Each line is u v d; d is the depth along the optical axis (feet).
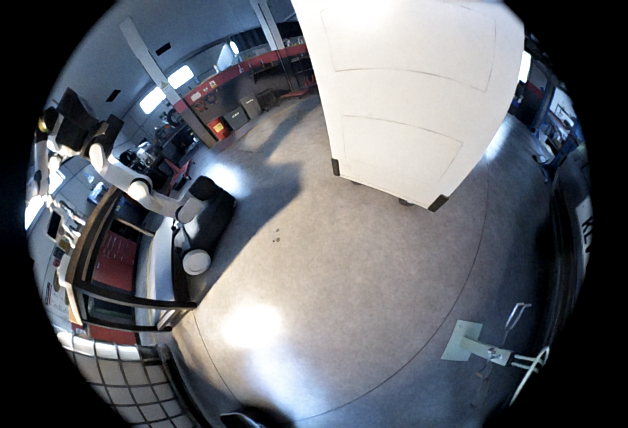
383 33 0.344
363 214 2.124
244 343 1.421
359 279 1.627
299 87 9.355
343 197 2.414
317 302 1.611
